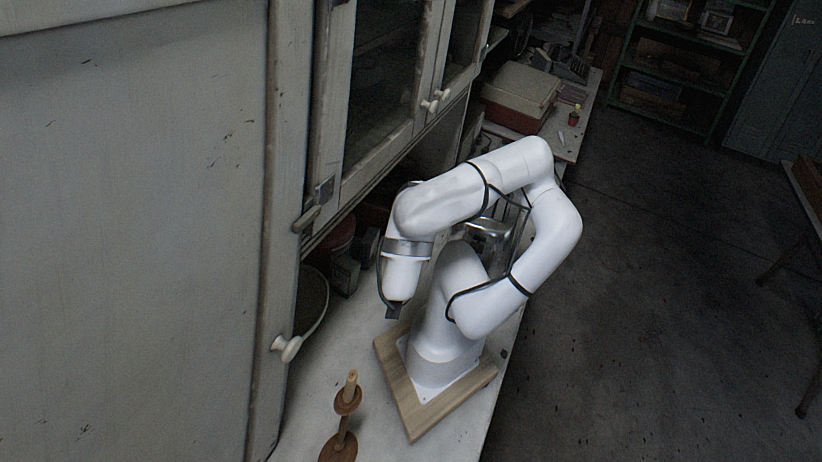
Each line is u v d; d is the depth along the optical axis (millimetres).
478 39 1137
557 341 1914
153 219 400
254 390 651
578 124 2085
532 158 771
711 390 1910
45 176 317
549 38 2996
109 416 443
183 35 365
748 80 3521
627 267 2358
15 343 344
